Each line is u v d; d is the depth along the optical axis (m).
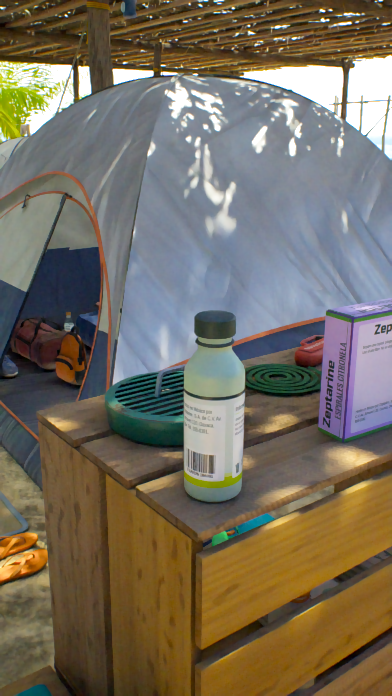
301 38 9.394
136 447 0.641
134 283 2.383
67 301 4.610
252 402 0.750
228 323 0.508
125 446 0.643
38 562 2.157
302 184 2.946
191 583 0.526
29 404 3.433
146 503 0.563
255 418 0.708
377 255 3.058
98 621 0.689
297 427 0.699
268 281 2.699
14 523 2.383
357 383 0.641
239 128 2.924
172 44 9.564
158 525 0.551
